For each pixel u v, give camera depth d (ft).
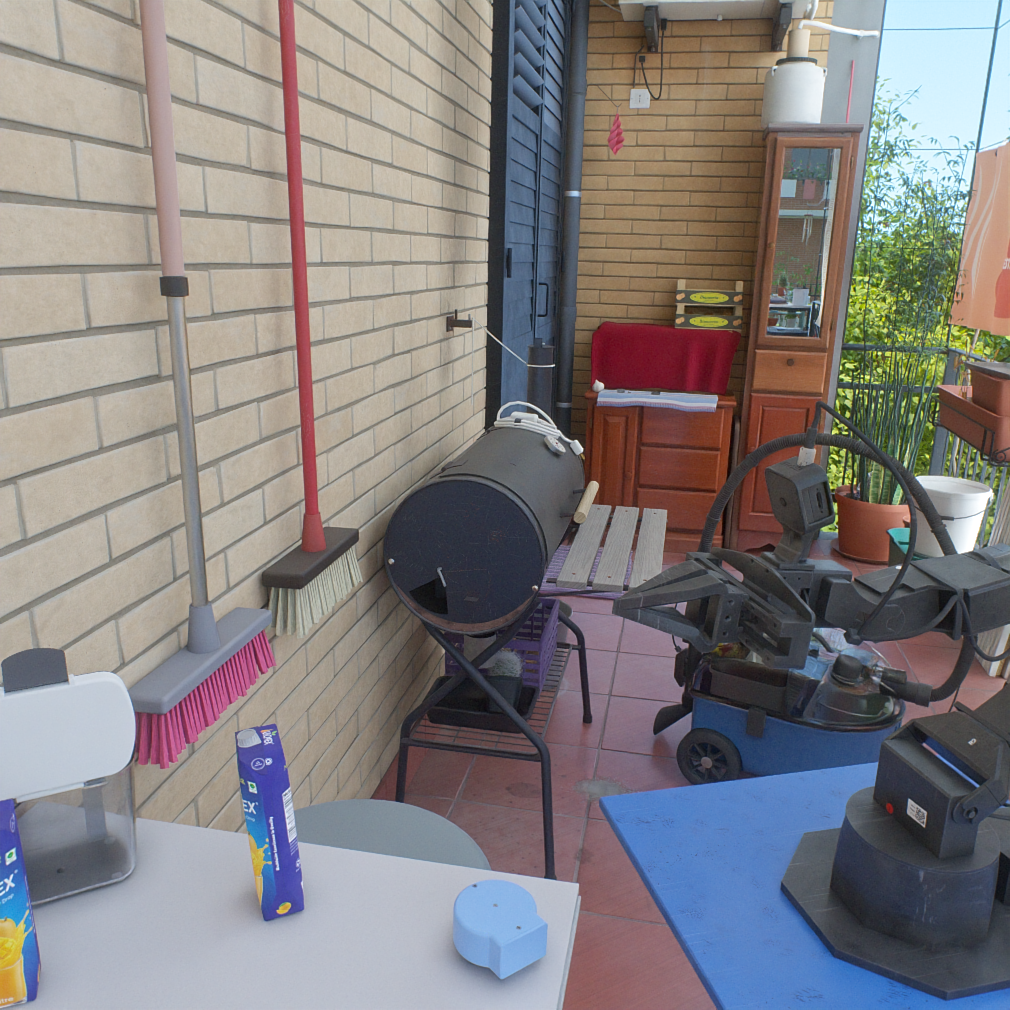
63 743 2.405
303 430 4.727
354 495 5.900
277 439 4.698
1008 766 2.438
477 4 8.006
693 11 12.412
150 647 3.707
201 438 3.953
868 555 13.681
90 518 3.261
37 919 2.515
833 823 3.019
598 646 10.489
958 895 2.394
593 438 13.660
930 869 2.388
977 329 13.252
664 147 13.623
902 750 2.592
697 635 2.123
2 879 2.108
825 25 12.329
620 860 6.783
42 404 2.971
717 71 13.208
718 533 13.745
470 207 8.311
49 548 3.033
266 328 4.473
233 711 4.440
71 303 3.049
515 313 10.159
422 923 2.539
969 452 12.718
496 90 8.763
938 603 2.281
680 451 13.465
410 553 6.093
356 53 5.346
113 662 3.440
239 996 2.275
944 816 2.398
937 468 14.192
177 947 2.429
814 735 7.163
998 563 2.351
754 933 2.516
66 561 3.124
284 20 4.203
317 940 2.466
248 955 2.408
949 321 13.212
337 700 5.862
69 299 3.037
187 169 3.682
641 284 14.197
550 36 12.291
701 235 13.855
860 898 2.524
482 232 8.860
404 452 6.888
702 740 7.586
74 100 2.990
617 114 13.232
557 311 13.262
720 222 13.754
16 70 2.728
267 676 4.797
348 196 5.418
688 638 2.123
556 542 6.433
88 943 2.434
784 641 2.014
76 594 3.191
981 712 2.572
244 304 4.231
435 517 5.990
